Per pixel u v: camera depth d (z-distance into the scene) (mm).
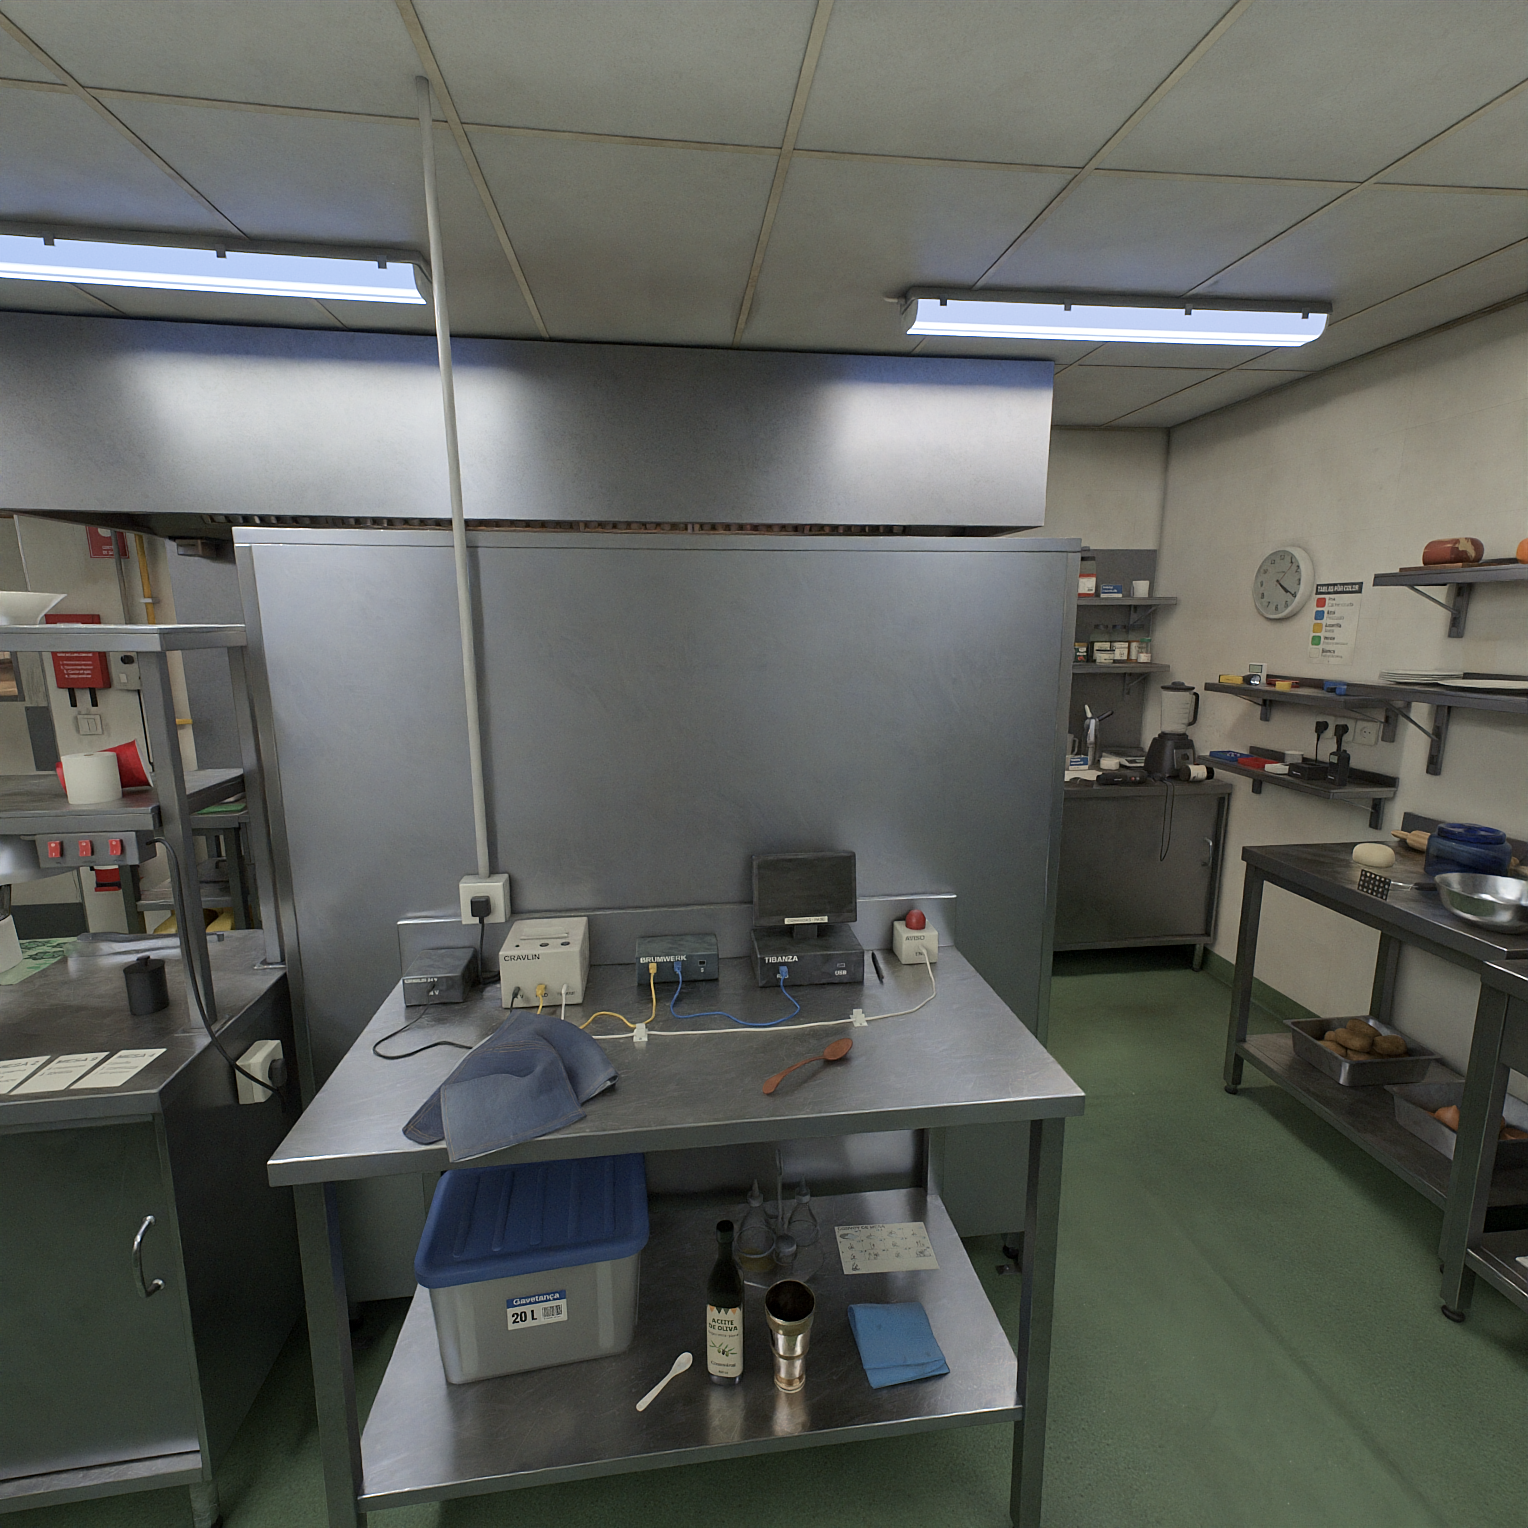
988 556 1708
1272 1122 2675
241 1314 1544
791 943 1677
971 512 2938
